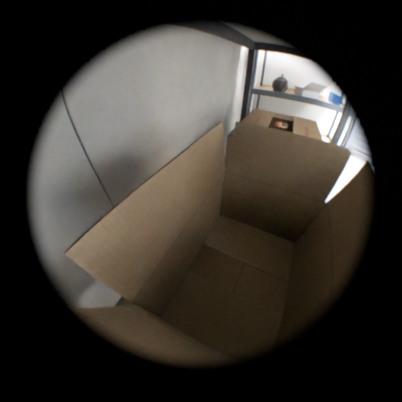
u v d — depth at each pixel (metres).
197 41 0.487
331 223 0.313
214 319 0.359
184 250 0.359
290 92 1.240
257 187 0.449
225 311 0.373
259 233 0.545
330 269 0.249
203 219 0.424
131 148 0.410
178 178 0.260
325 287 0.239
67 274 0.326
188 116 0.614
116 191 0.409
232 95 1.013
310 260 0.346
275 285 0.418
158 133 0.488
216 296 0.400
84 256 0.142
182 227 0.307
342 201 0.307
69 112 0.242
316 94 1.104
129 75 0.324
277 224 0.500
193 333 0.335
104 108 0.303
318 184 0.360
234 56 0.827
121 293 0.194
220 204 0.570
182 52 0.446
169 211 0.256
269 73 1.463
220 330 0.340
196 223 0.377
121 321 0.144
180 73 0.479
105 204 0.388
